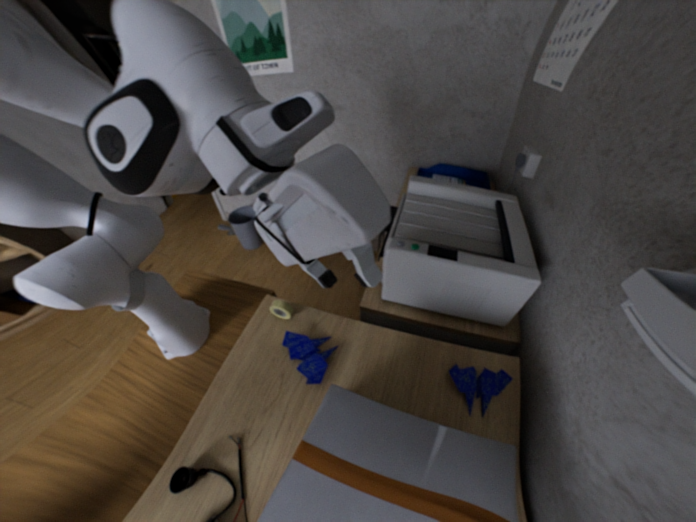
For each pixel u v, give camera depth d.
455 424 0.425
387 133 1.192
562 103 0.516
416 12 0.763
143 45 0.152
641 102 0.311
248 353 0.537
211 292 0.738
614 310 0.289
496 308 0.552
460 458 0.275
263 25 0.929
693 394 0.205
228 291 0.742
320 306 1.486
